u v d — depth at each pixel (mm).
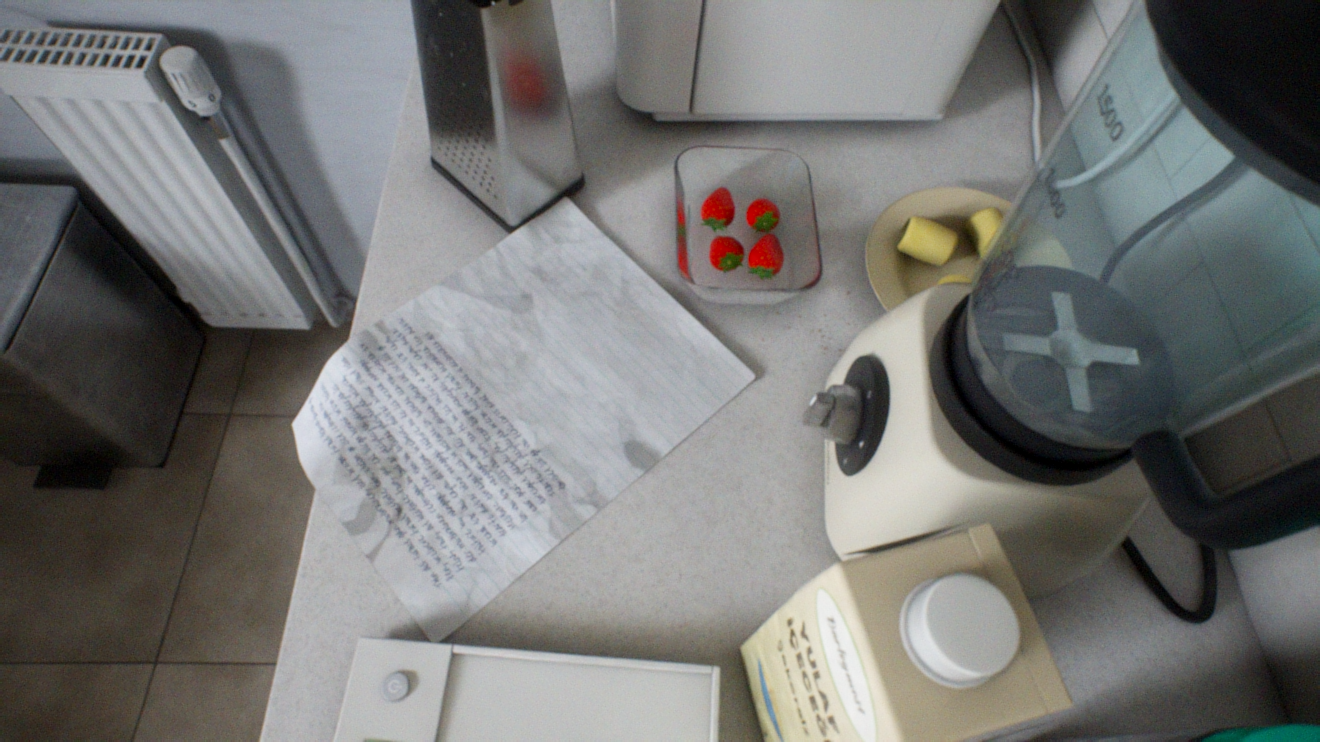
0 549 1323
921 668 257
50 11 957
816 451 531
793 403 548
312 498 1400
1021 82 732
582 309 575
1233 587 501
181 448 1431
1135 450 302
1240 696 468
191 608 1295
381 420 521
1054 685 257
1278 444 474
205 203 1126
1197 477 280
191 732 1205
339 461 505
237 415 1471
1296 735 281
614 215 621
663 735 424
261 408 1480
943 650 245
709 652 462
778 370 561
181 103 989
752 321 580
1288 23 203
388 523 488
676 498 508
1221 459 518
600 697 431
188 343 1472
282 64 1028
